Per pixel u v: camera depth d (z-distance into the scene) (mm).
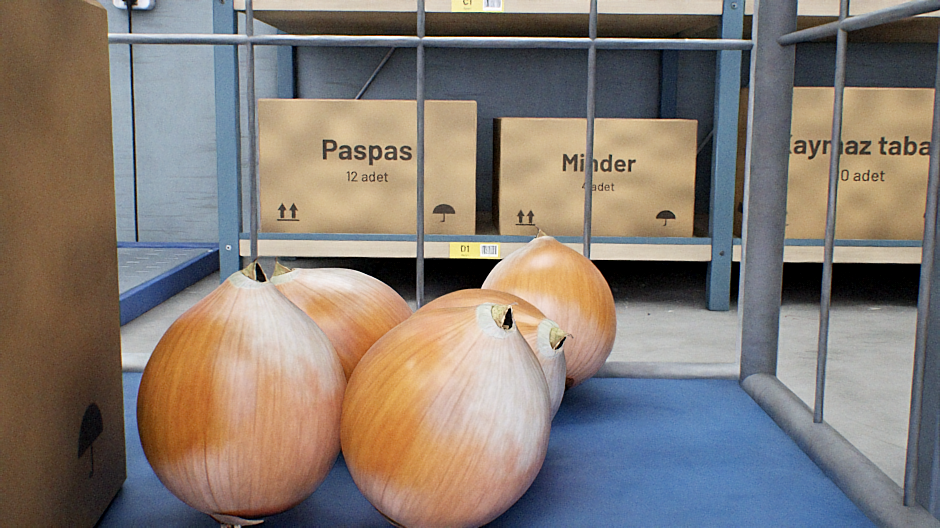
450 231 1868
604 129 1838
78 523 358
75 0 357
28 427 306
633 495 423
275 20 1930
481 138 2369
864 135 1814
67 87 347
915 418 383
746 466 460
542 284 534
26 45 306
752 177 579
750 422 526
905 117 1807
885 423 1151
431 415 342
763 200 575
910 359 1461
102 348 391
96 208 383
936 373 588
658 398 569
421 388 345
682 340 1570
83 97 366
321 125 1841
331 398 368
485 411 344
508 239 1798
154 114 2369
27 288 306
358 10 1742
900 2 1731
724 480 441
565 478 442
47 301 325
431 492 347
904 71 2337
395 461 347
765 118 568
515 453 351
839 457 449
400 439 345
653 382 604
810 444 477
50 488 327
